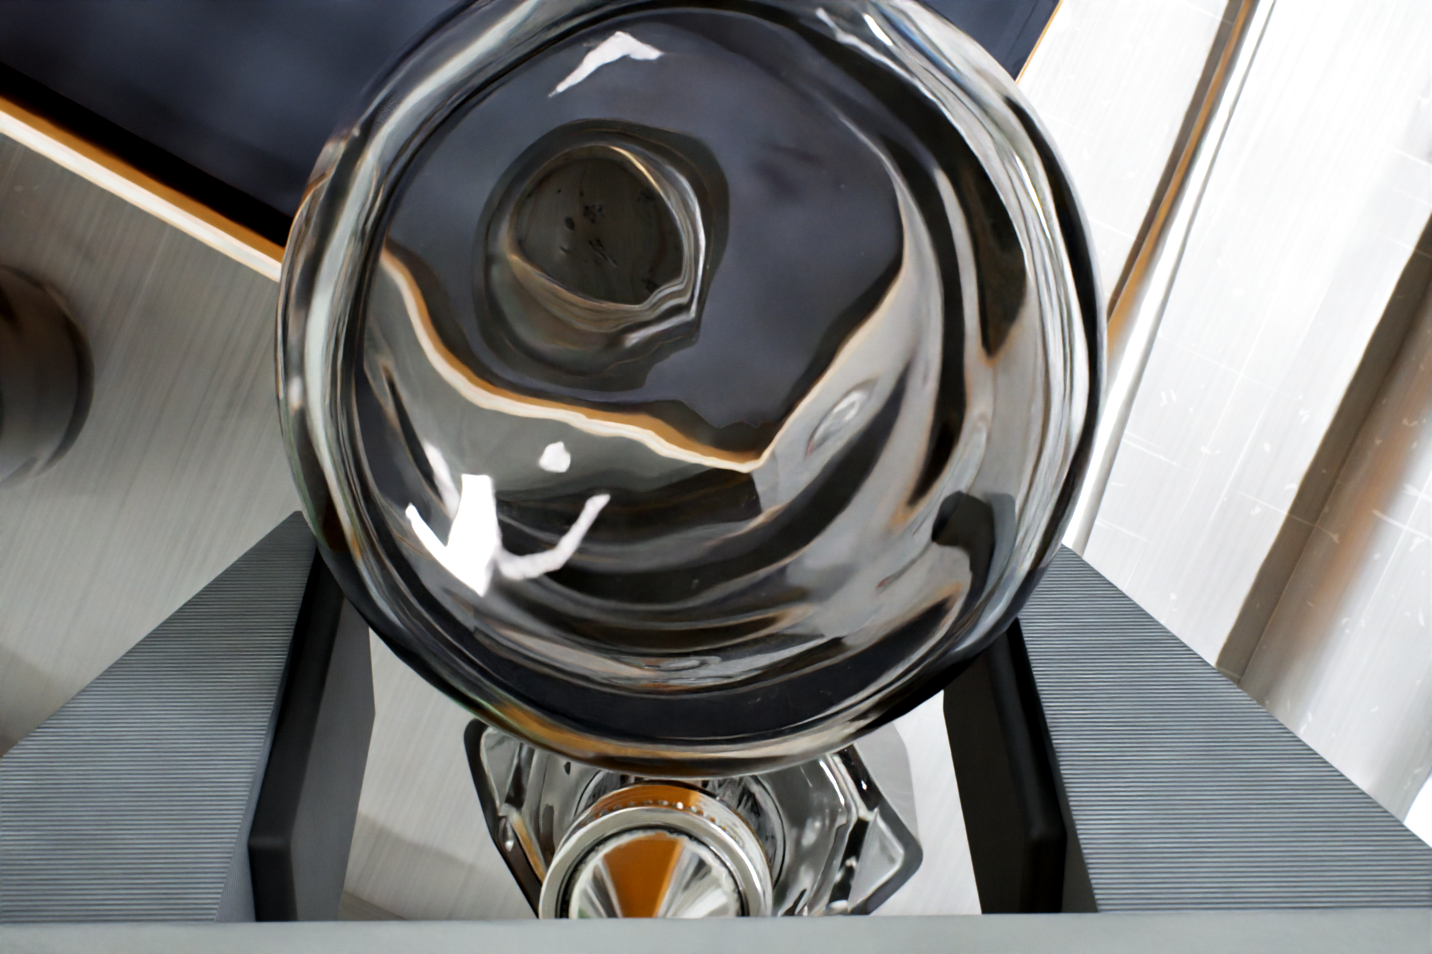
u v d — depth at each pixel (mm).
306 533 139
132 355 415
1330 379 403
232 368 414
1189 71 400
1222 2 399
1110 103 401
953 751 143
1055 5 253
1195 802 114
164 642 127
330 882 128
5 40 245
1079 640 128
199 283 413
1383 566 383
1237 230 402
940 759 412
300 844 117
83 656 420
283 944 69
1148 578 408
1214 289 403
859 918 70
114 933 69
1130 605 131
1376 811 113
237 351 414
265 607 131
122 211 413
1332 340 402
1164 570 407
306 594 133
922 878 414
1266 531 406
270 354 413
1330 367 403
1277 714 388
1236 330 403
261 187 247
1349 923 69
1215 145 395
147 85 246
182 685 123
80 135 256
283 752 120
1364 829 112
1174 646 127
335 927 69
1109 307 404
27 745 118
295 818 116
